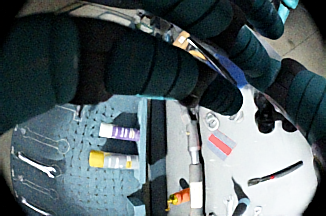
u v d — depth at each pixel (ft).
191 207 0.793
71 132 1.033
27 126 0.550
